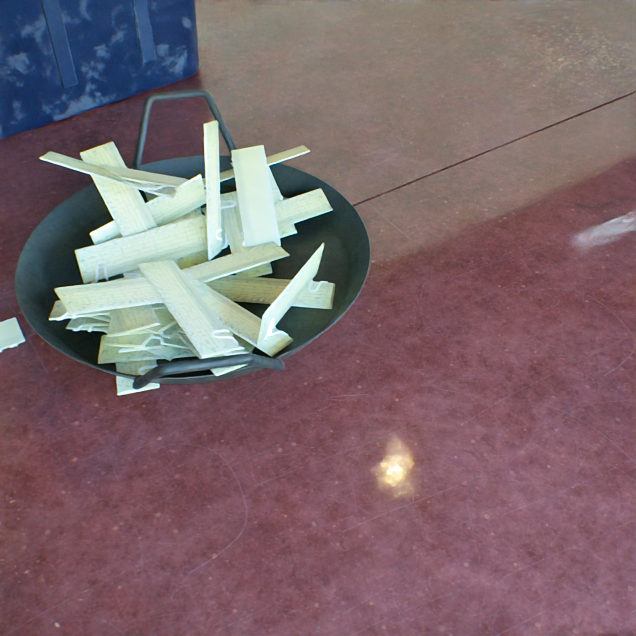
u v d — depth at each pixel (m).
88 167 0.903
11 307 0.885
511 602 0.618
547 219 0.976
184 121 1.176
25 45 1.087
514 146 1.100
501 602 0.618
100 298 0.780
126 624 0.613
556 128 1.132
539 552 0.648
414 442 0.733
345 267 0.916
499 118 1.157
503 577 0.633
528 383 0.782
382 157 1.089
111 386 0.794
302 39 1.370
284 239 0.957
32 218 1.007
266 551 0.656
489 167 1.064
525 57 1.297
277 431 0.747
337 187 1.039
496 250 0.935
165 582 0.638
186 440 0.742
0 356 0.829
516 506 0.680
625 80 1.230
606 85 1.220
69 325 0.837
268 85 1.251
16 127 1.149
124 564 0.651
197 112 1.194
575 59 1.287
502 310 0.859
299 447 0.732
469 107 1.183
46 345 0.839
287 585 0.633
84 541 0.667
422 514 0.677
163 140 1.138
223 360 0.673
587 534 0.659
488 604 0.617
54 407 0.776
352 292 0.860
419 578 0.634
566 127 1.133
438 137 1.123
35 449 0.739
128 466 0.722
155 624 0.613
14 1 1.044
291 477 0.708
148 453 0.732
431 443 0.732
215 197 0.903
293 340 0.831
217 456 0.728
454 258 0.926
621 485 0.693
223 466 0.719
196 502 0.692
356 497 0.691
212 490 0.701
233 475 0.712
